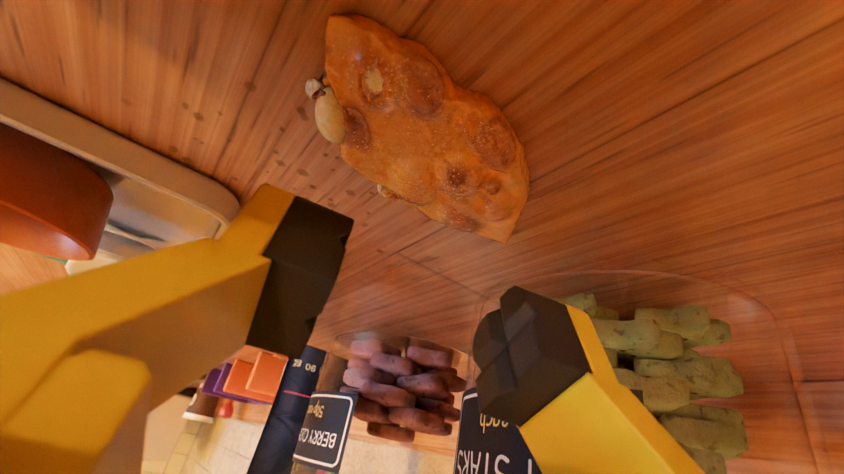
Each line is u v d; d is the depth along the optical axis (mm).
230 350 52
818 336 173
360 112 98
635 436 52
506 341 68
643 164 105
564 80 88
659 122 93
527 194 116
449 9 79
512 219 127
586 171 111
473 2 76
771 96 82
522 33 80
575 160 108
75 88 119
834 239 117
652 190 113
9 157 123
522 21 78
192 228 184
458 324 248
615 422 54
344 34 82
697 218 120
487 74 90
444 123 96
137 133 134
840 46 72
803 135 89
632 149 101
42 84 120
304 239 51
